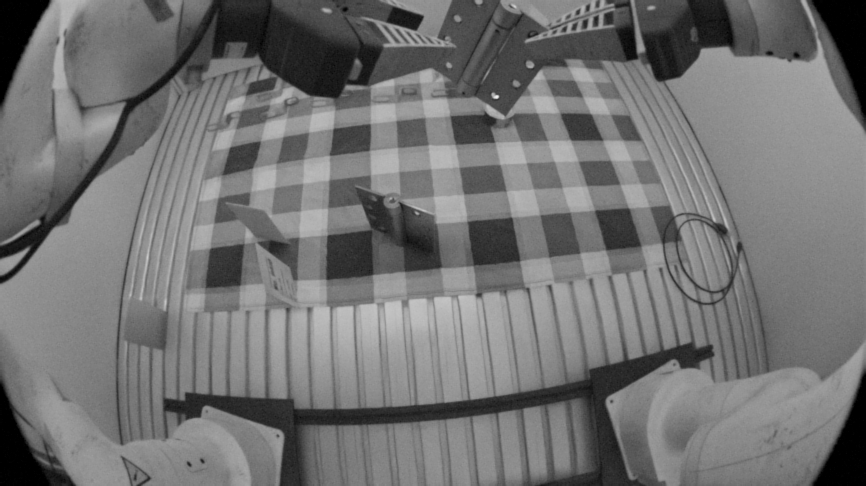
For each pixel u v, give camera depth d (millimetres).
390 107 600
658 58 158
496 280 476
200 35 123
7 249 60
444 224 509
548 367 429
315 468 381
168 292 476
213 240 505
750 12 112
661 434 295
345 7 217
